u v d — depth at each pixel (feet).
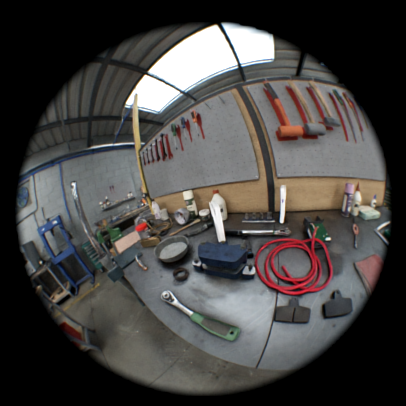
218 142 1.542
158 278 0.800
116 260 1.056
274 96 0.535
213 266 0.758
